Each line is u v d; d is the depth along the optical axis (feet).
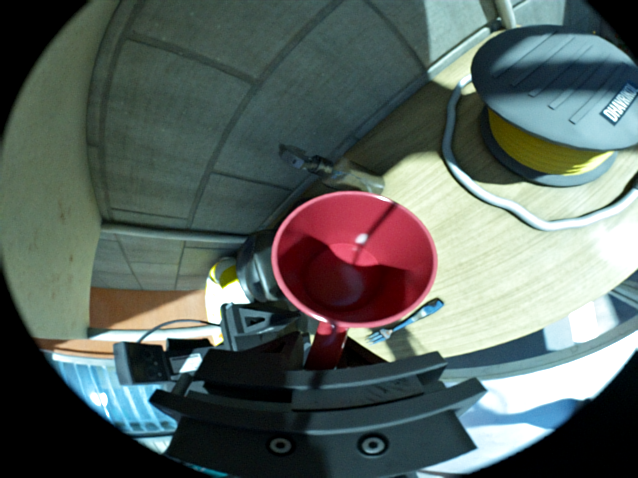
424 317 0.686
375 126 1.129
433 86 0.883
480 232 0.641
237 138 0.902
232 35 0.460
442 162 0.805
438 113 0.849
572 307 0.313
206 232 1.548
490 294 0.551
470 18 0.538
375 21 0.553
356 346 0.254
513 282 0.506
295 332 0.293
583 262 0.337
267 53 0.581
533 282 0.454
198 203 1.205
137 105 0.513
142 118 0.573
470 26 0.588
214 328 1.000
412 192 0.884
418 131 0.916
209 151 0.899
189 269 2.157
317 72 0.732
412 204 0.872
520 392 0.350
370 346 0.818
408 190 0.901
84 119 0.371
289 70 0.684
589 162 0.296
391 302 0.322
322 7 0.456
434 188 0.812
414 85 0.931
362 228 0.478
